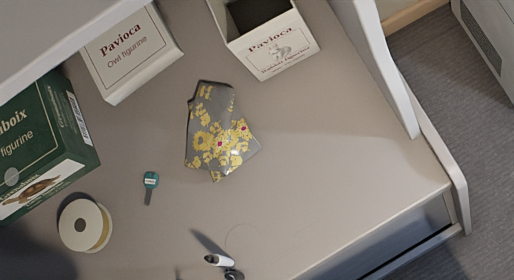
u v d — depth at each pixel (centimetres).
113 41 85.9
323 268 116.9
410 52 173.6
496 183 167.7
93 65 85.3
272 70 99.6
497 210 166.5
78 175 86.9
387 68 75.1
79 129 86.2
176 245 97.1
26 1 40.5
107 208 98.1
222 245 97.1
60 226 94.5
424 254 164.7
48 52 39.9
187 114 100.6
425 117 98.3
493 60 160.7
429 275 163.9
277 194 98.4
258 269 96.5
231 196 98.4
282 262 96.7
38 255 96.8
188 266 96.6
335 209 98.0
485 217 166.3
